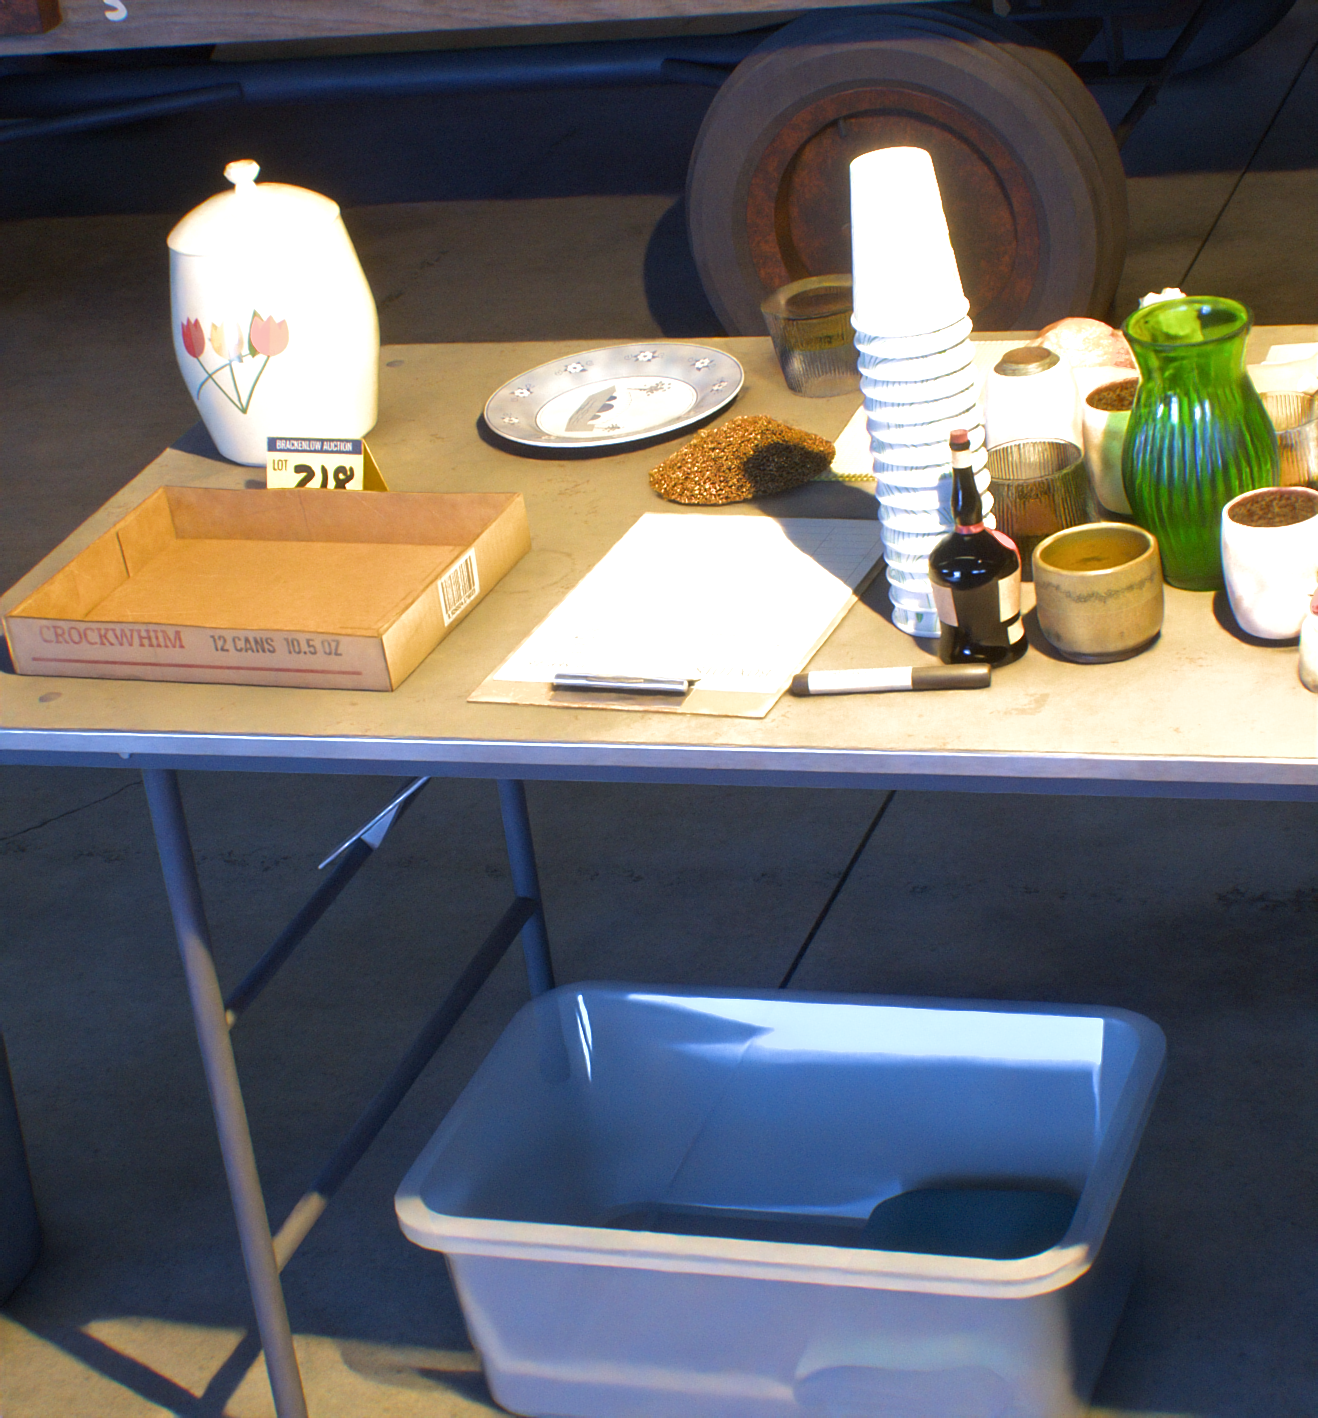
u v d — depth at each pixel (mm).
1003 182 4477
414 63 5590
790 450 2696
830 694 2346
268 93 5694
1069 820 3667
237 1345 3045
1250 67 5974
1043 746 2230
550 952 3585
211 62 5844
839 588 2487
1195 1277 2920
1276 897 3459
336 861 3841
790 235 4663
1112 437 2483
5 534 4893
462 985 3126
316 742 2415
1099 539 2358
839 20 4448
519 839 3229
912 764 2259
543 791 3917
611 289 5441
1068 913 3494
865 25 4433
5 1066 3131
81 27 4558
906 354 2304
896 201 2269
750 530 2606
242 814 3982
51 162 6611
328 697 2466
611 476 2760
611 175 5982
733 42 5392
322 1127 3347
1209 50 5887
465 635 2526
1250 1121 3114
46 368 5519
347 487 2771
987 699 2303
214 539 2760
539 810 3877
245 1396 2976
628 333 5246
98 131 6760
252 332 2820
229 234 2811
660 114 6270
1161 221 5330
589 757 2343
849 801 3782
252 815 3976
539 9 4324
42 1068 3532
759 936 3548
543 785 3931
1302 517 2315
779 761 2293
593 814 3848
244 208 2826
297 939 2790
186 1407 2975
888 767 2266
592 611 2517
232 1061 2684
